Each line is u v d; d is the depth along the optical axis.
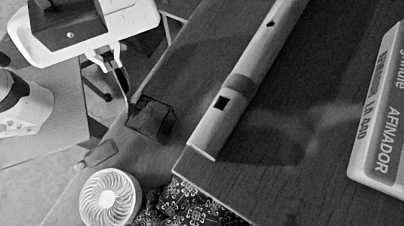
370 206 0.123
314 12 0.171
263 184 0.134
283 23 0.148
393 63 0.130
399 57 0.130
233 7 0.621
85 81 1.433
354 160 0.124
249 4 0.617
